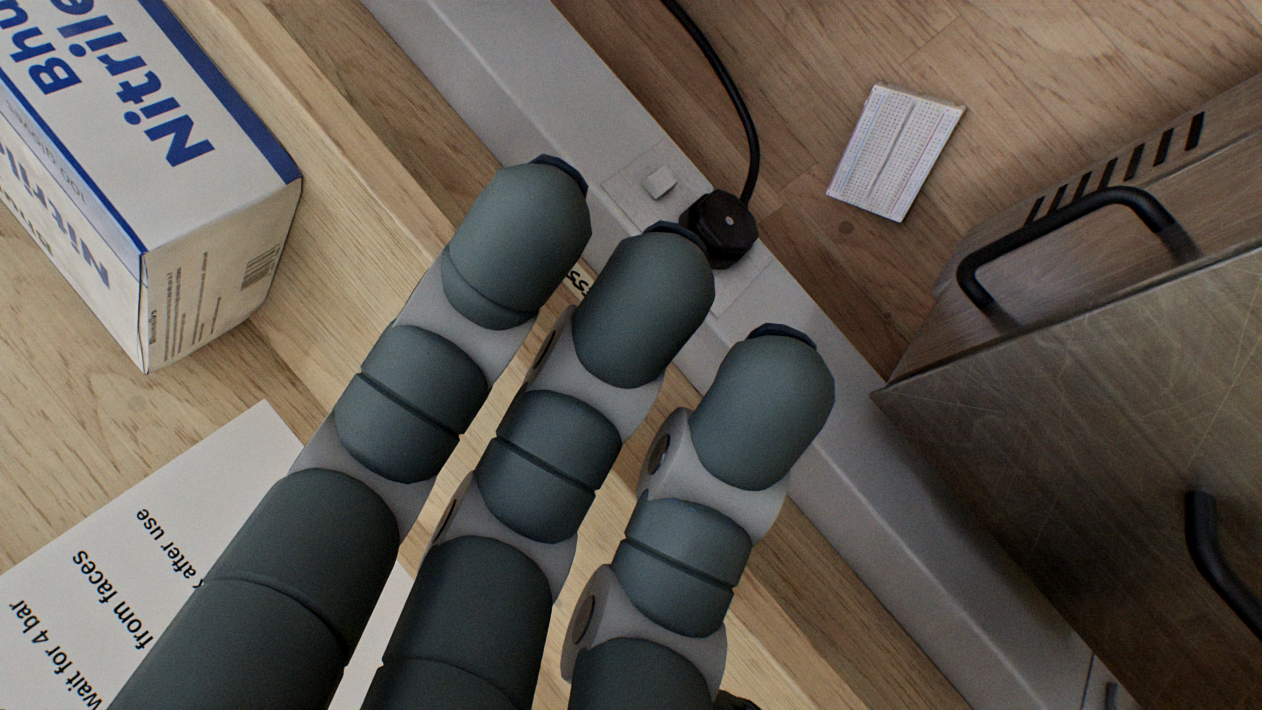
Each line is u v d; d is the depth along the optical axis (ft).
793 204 1.750
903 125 1.473
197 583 1.021
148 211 0.710
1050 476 1.004
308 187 0.822
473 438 0.888
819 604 1.475
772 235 1.836
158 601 0.993
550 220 0.399
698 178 1.593
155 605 0.989
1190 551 0.852
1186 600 0.970
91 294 0.957
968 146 1.430
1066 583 1.078
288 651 0.333
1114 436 0.917
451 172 1.525
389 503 0.439
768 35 1.572
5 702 0.884
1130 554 0.988
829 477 1.443
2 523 0.956
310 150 0.774
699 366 1.518
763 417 0.434
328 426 0.446
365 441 0.436
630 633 0.455
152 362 0.971
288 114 0.764
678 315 0.442
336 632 0.363
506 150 1.553
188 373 1.134
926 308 1.669
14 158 0.827
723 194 1.490
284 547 0.372
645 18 1.744
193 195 0.737
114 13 0.771
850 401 1.515
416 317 0.448
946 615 1.434
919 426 1.100
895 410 1.113
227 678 0.311
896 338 1.761
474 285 0.426
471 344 0.449
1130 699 1.472
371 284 0.848
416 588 0.447
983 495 1.091
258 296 1.054
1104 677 1.494
